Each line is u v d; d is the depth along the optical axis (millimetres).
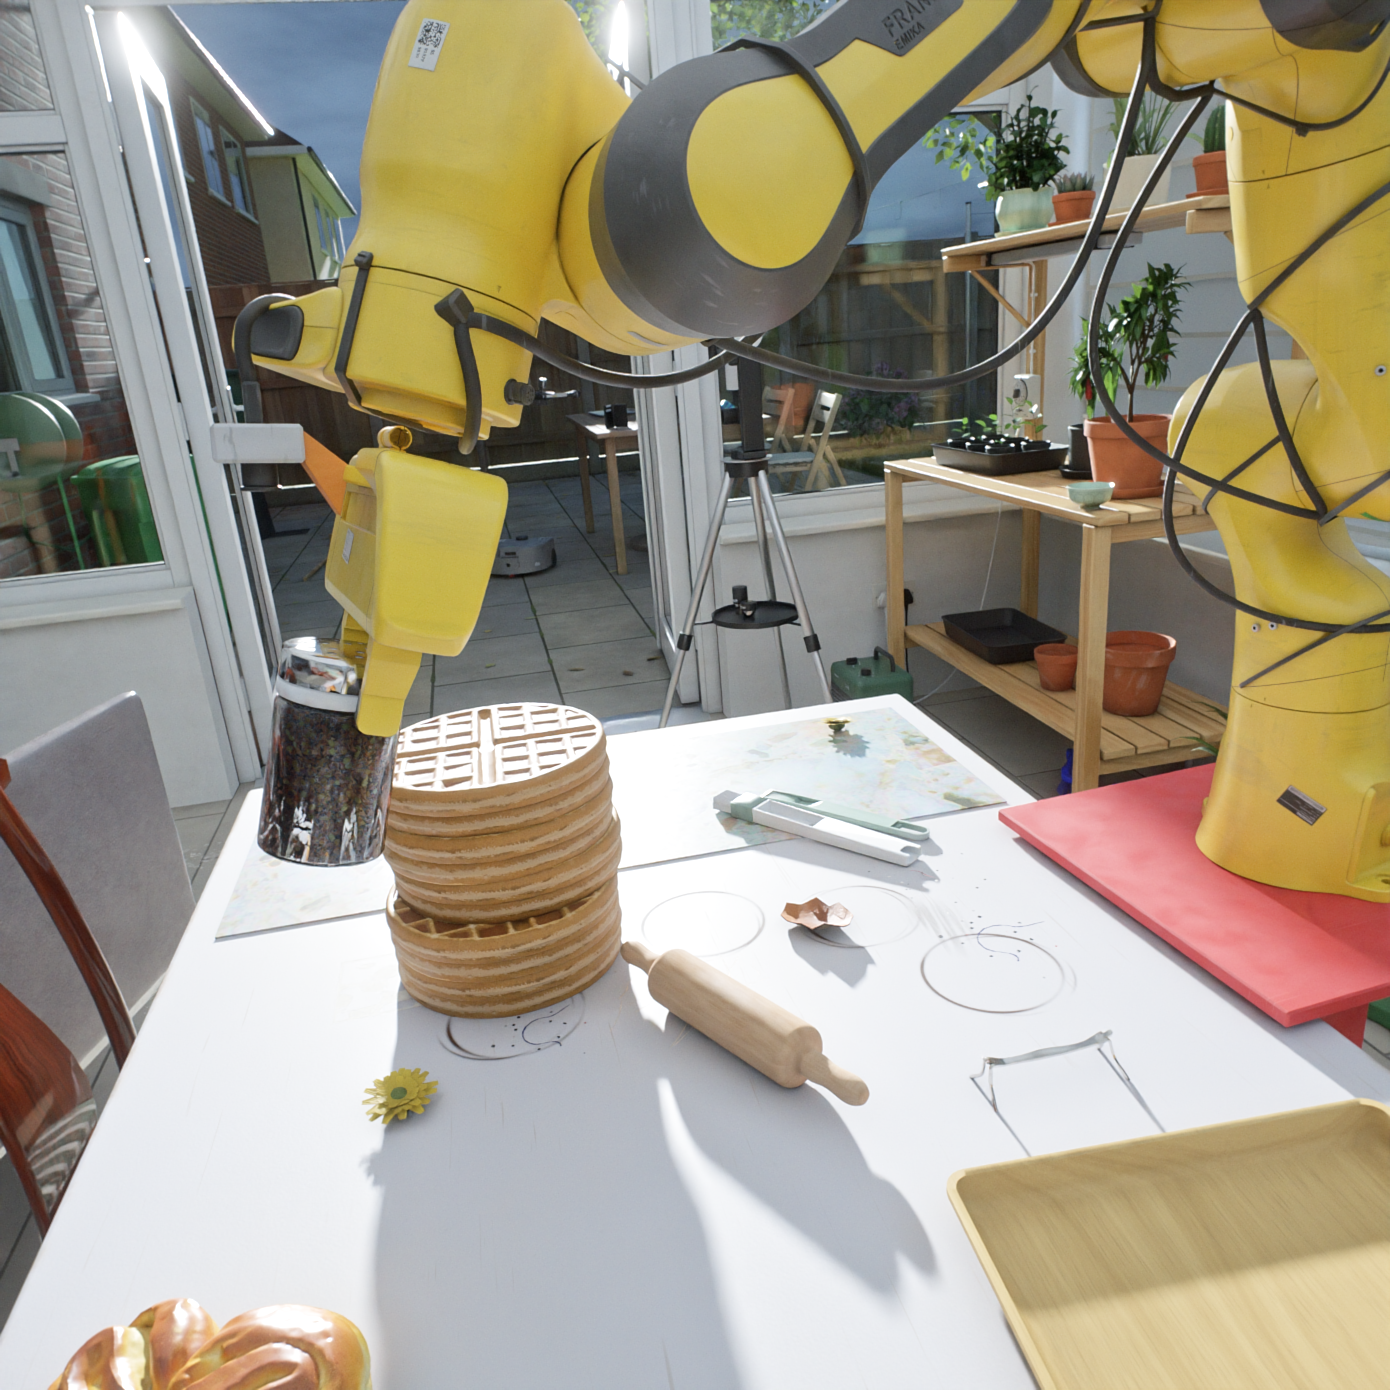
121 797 1565
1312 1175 577
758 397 2600
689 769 1177
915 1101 657
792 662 3340
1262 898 811
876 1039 716
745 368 2572
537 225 459
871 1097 663
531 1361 509
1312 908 793
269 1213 610
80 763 1481
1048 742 3023
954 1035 714
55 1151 913
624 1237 574
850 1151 621
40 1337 542
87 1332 543
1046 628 2946
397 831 736
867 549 3280
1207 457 808
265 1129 677
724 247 395
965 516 3318
